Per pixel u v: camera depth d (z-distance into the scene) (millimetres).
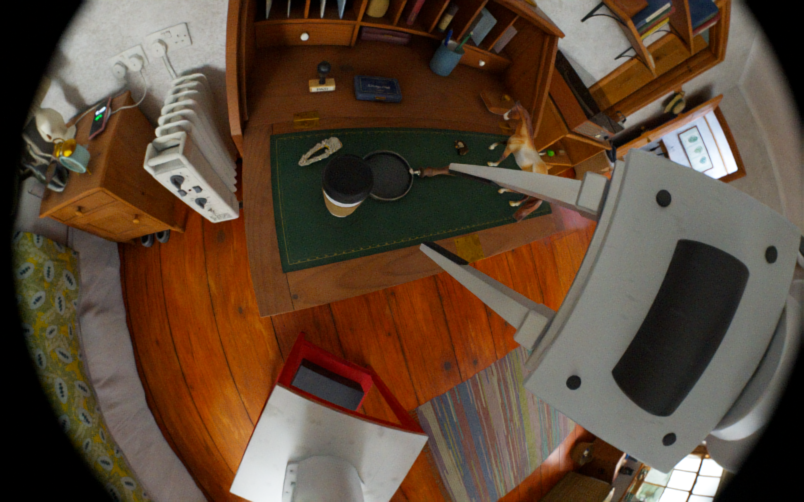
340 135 386
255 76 341
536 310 93
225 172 734
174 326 651
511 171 109
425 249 147
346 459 339
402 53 512
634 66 1104
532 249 1594
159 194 555
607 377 55
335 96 402
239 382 724
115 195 303
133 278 585
